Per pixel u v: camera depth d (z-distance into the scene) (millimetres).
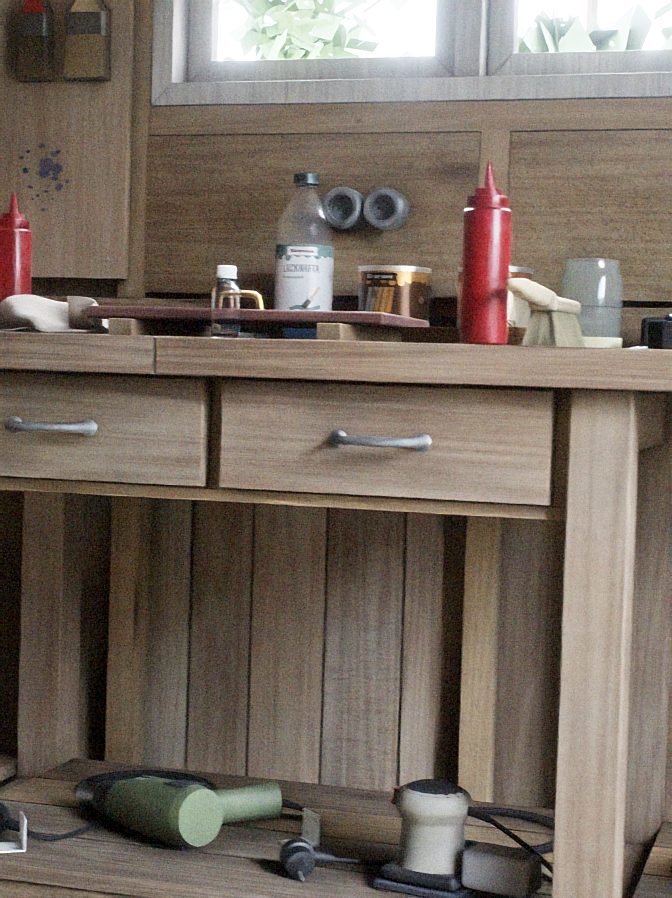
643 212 2391
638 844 2330
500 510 1899
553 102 2423
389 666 2572
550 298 1928
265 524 2624
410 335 2009
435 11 2525
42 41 2616
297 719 2620
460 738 2496
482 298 1883
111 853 2128
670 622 2368
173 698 2678
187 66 2650
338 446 1926
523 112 2436
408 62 2539
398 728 2577
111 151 2611
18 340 1999
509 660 2520
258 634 2634
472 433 1883
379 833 2259
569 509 1849
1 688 2768
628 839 2333
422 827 1996
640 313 2375
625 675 1865
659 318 2250
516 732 2520
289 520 2613
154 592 2681
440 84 2471
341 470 1929
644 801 2325
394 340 2148
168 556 2672
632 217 2396
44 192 2647
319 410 1934
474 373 1839
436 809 1983
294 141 2538
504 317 1894
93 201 2623
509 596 2516
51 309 2163
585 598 1847
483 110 2453
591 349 1801
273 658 2628
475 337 1887
